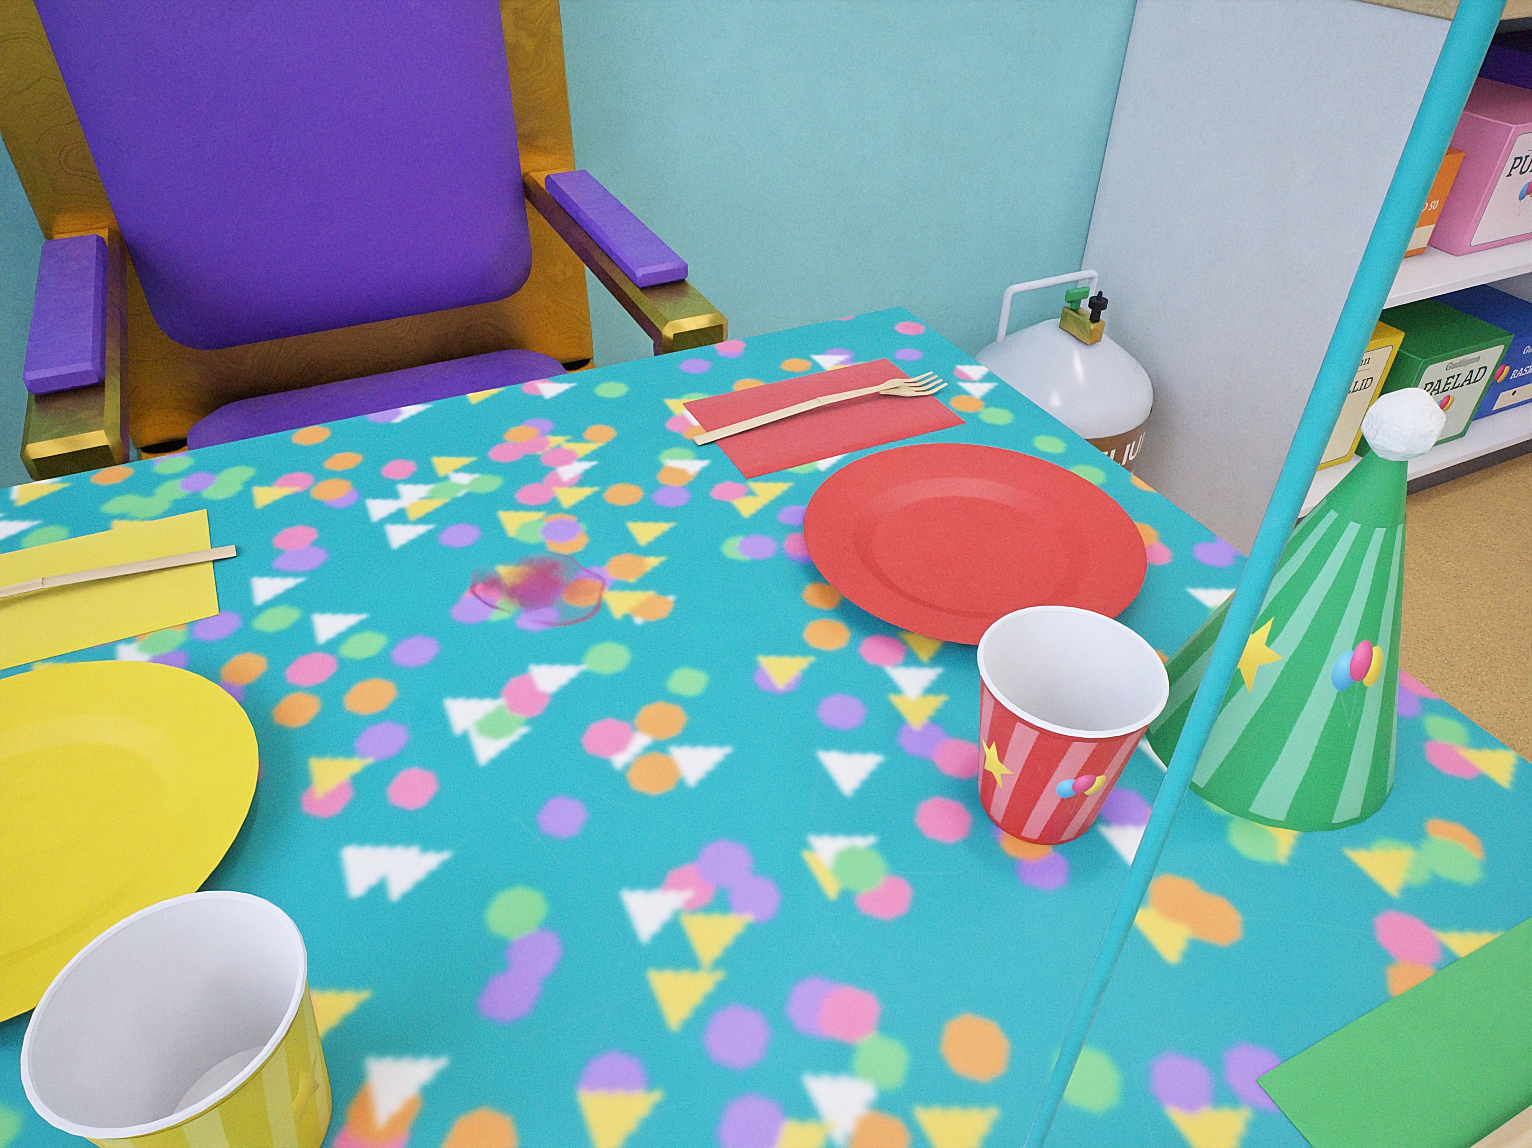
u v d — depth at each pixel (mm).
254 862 423
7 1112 345
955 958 394
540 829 438
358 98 1073
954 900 414
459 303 1258
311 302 1170
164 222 1062
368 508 619
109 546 584
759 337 807
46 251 964
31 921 399
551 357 1309
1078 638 437
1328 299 1443
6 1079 353
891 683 509
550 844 432
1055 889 418
